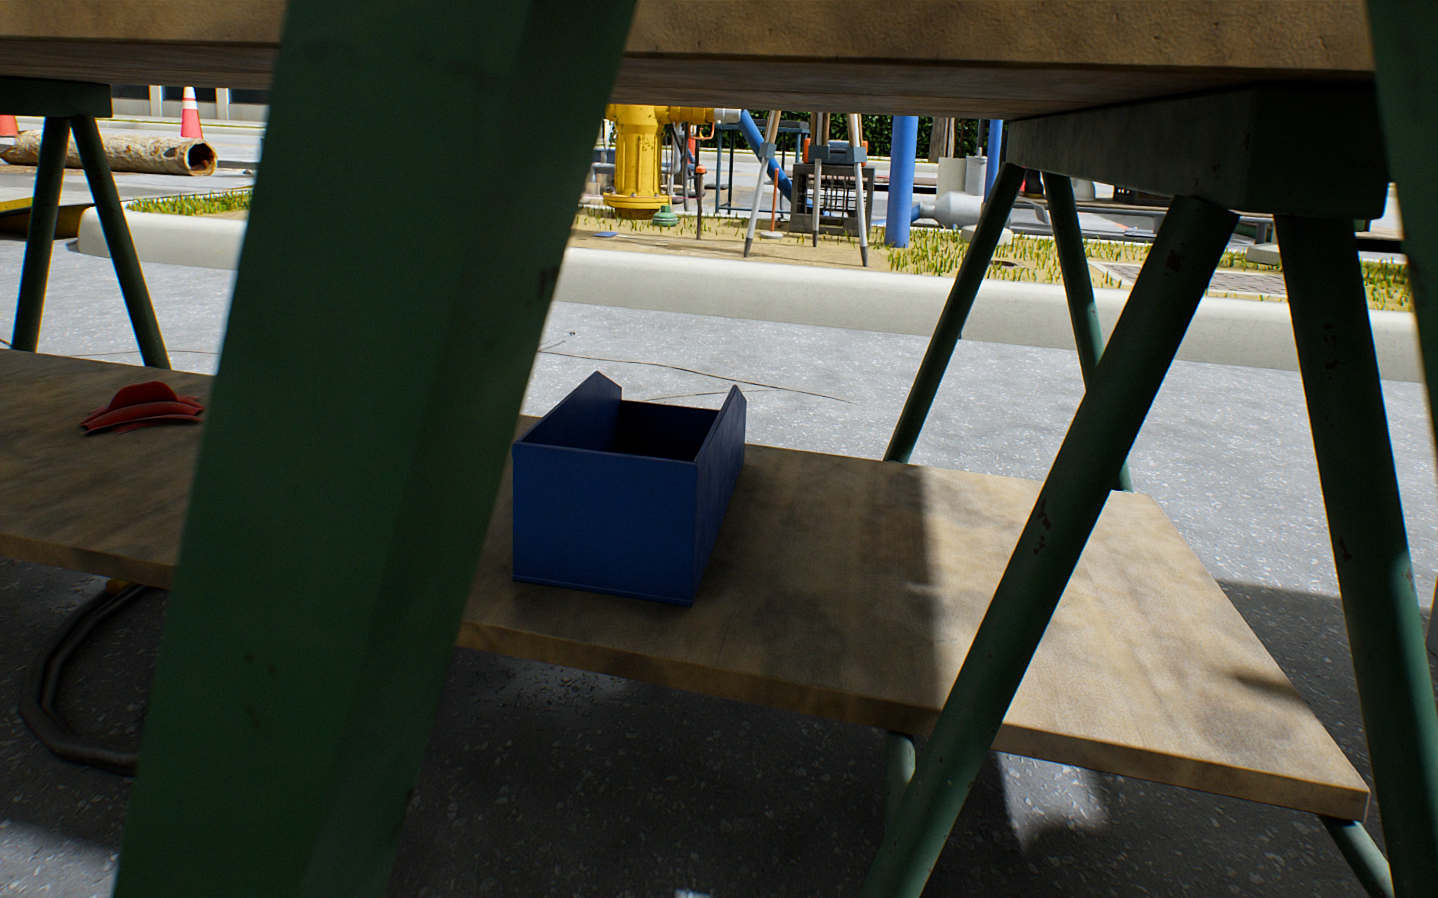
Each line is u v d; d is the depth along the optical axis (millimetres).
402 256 86
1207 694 462
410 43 82
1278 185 272
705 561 567
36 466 681
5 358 960
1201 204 304
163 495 641
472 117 82
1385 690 314
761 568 574
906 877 366
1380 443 301
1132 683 469
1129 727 433
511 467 722
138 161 5704
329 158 86
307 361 90
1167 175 347
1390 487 303
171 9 335
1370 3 88
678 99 682
